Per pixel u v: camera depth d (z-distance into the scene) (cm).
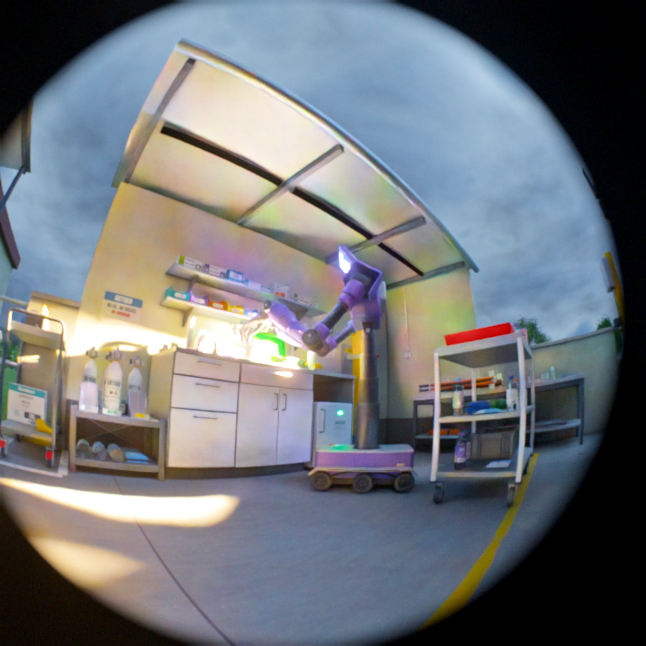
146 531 85.0
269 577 65.8
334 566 73.3
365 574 65.8
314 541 95.2
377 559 75.4
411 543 84.2
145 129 189.0
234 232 315.4
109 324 217.3
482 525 83.9
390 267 413.9
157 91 153.8
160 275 254.4
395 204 278.3
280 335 248.4
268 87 153.1
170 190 270.8
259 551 84.6
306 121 190.0
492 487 131.6
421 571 61.3
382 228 323.1
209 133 201.9
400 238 338.6
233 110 180.1
